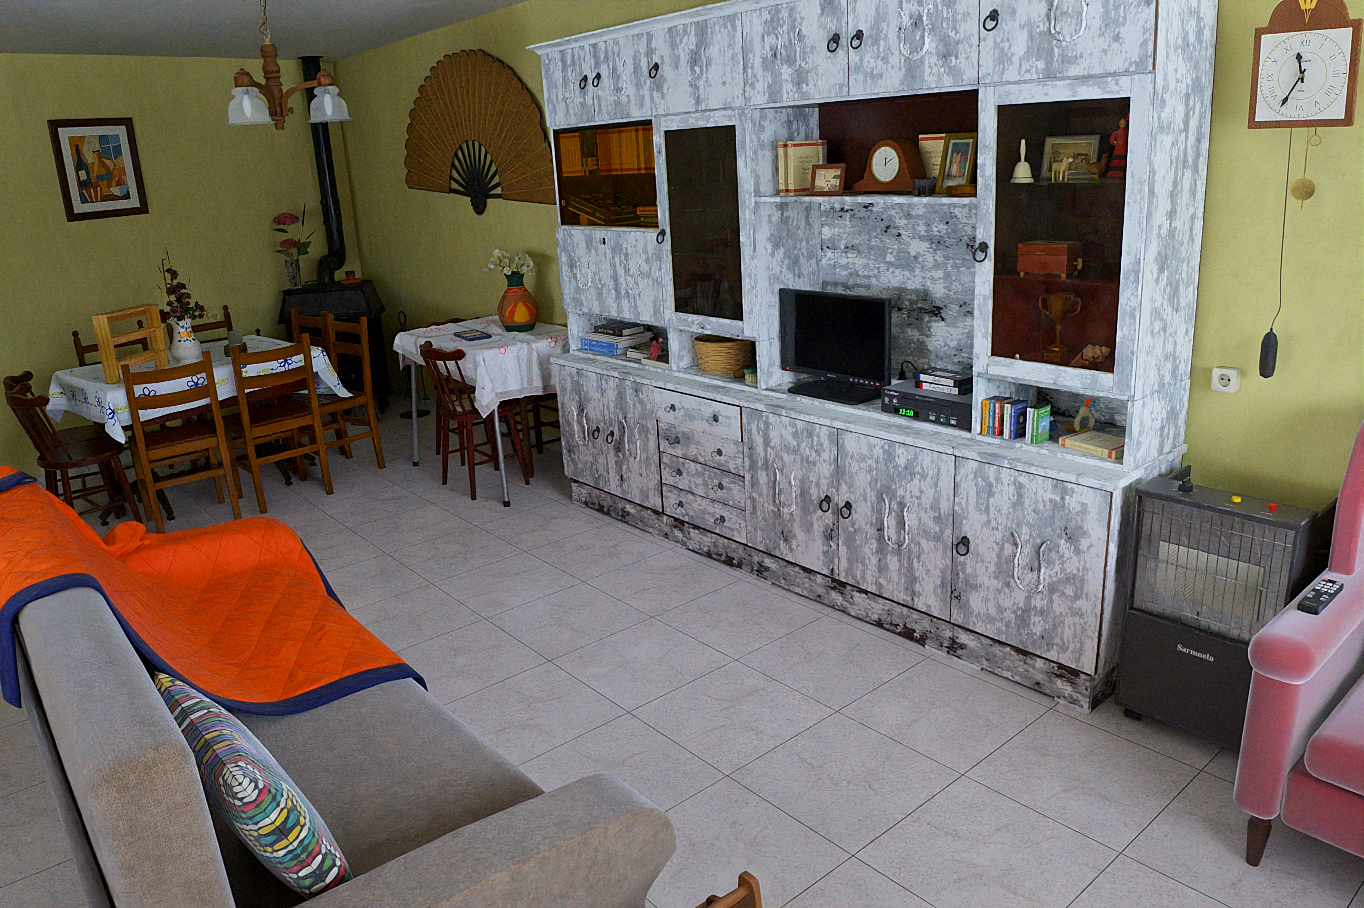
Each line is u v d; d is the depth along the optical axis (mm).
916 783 2564
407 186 6426
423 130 6002
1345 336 2456
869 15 2898
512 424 5027
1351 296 2424
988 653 3046
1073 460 2748
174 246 6067
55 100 5338
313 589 2942
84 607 1800
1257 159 2521
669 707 2994
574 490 4773
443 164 5914
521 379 4824
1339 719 2012
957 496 2976
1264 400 2653
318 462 5730
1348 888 2078
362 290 6528
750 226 3509
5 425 5316
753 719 2904
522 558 4180
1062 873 2206
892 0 2824
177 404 4518
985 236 2777
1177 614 2580
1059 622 2795
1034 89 2555
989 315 2831
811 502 3479
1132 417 2583
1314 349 2522
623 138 4024
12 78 5127
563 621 3591
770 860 2315
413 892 1510
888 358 3312
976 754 2669
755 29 3259
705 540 4049
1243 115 2521
